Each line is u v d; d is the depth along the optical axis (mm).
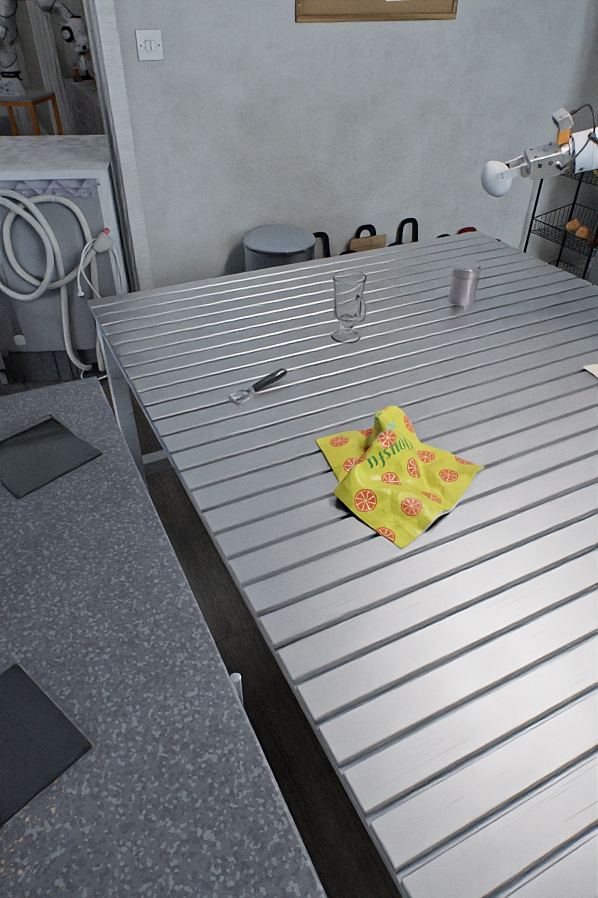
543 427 1172
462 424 1177
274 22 2160
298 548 919
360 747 683
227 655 1638
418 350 1408
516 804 649
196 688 575
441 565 895
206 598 1787
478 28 2502
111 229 2345
